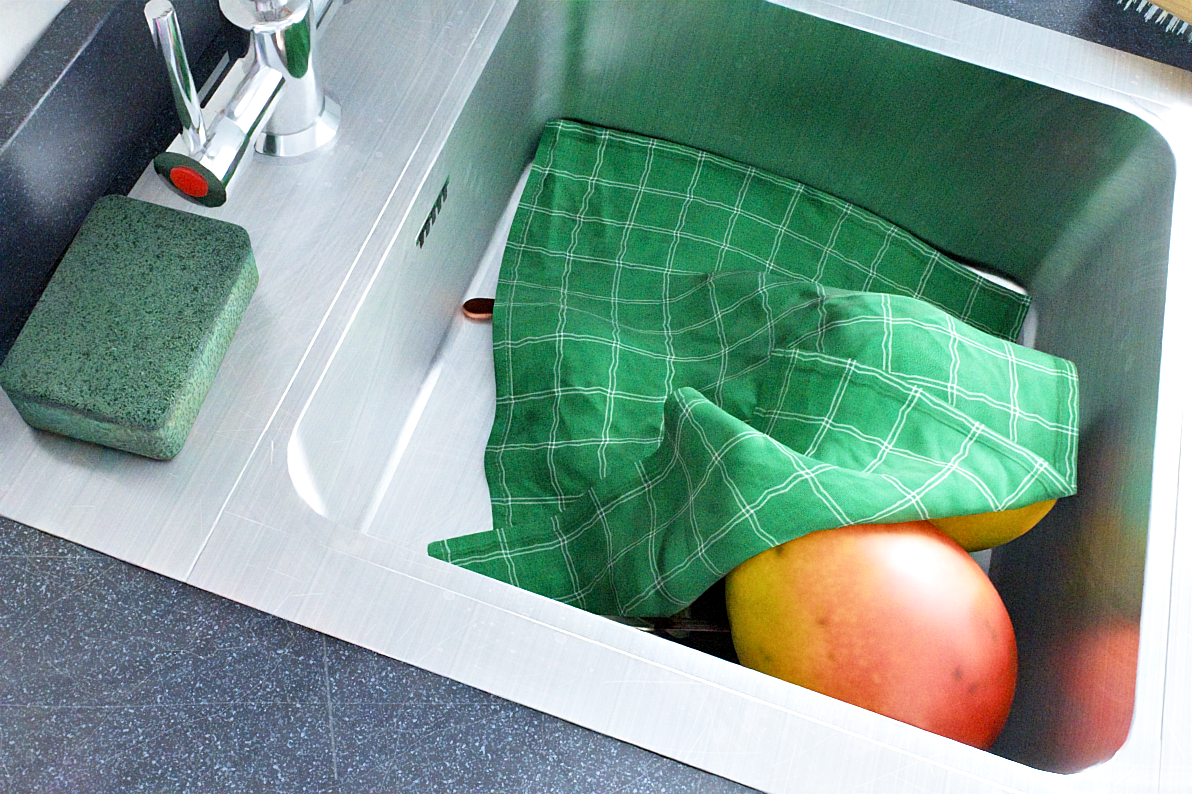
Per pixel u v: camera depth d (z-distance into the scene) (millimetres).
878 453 519
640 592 534
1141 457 501
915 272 705
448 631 424
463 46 569
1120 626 467
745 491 495
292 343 477
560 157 721
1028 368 545
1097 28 620
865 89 632
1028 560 584
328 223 509
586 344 615
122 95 496
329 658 417
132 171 516
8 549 426
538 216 702
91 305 441
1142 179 600
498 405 630
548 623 429
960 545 547
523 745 408
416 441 622
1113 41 616
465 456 620
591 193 715
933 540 499
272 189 515
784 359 562
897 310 551
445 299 632
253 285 481
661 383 610
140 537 431
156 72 517
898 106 634
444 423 629
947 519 534
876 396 530
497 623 427
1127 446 518
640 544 550
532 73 663
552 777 404
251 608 423
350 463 550
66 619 415
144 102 515
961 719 476
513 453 609
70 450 445
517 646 423
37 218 465
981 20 612
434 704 412
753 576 500
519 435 615
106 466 444
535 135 713
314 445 489
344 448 533
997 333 690
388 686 414
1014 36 608
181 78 419
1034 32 611
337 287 493
